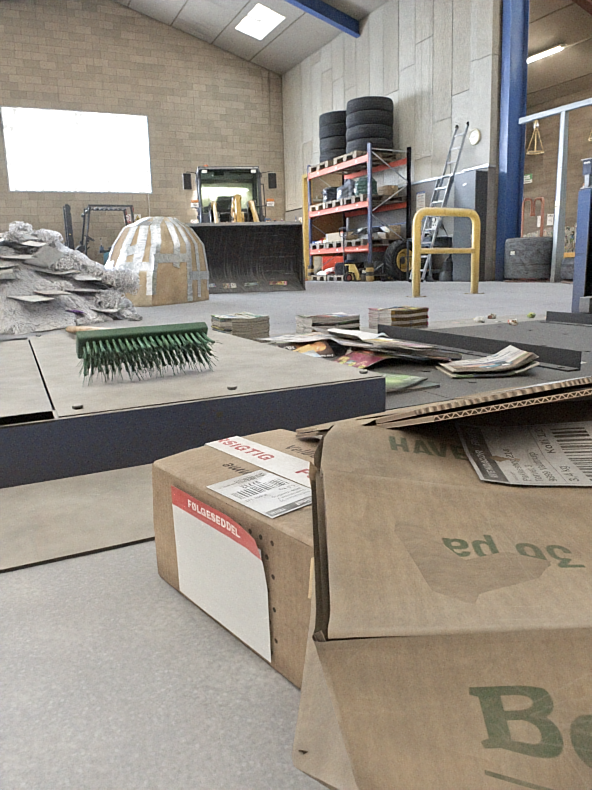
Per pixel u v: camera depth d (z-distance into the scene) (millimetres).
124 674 525
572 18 11993
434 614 241
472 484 377
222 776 414
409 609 245
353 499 338
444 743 208
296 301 6227
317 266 24838
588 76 14040
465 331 2996
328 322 2979
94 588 673
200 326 1375
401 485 358
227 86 17299
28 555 743
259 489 556
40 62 15021
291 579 478
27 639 578
